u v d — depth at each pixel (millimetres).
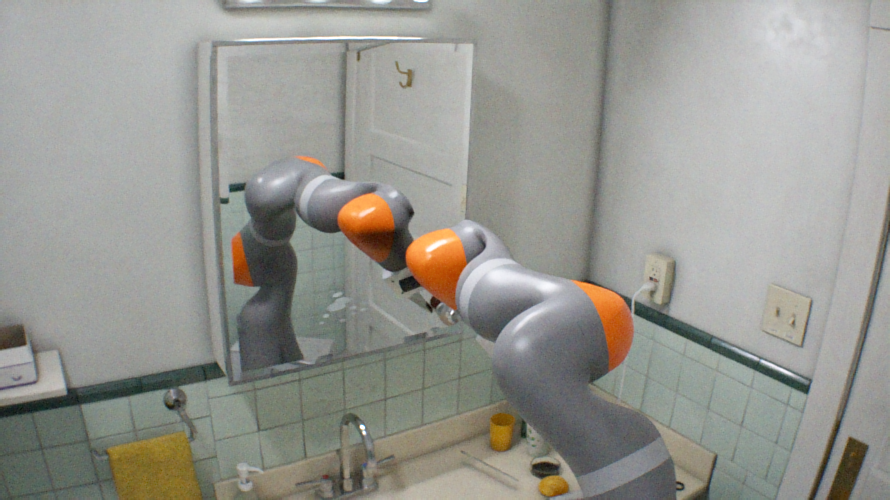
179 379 1381
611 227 1931
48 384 1087
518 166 1776
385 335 1506
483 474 1749
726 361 1635
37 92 1088
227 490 1504
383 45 1326
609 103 1872
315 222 1342
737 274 1596
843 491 1367
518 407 953
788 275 1474
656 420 1852
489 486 1700
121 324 1294
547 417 925
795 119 1408
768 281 1523
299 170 1295
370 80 1329
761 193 1512
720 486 1675
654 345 1833
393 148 1398
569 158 1870
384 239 1442
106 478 1330
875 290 1289
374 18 1446
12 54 1040
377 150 1379
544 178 1837
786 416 1494
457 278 1301
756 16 1445
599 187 1948
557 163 1849
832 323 1365
